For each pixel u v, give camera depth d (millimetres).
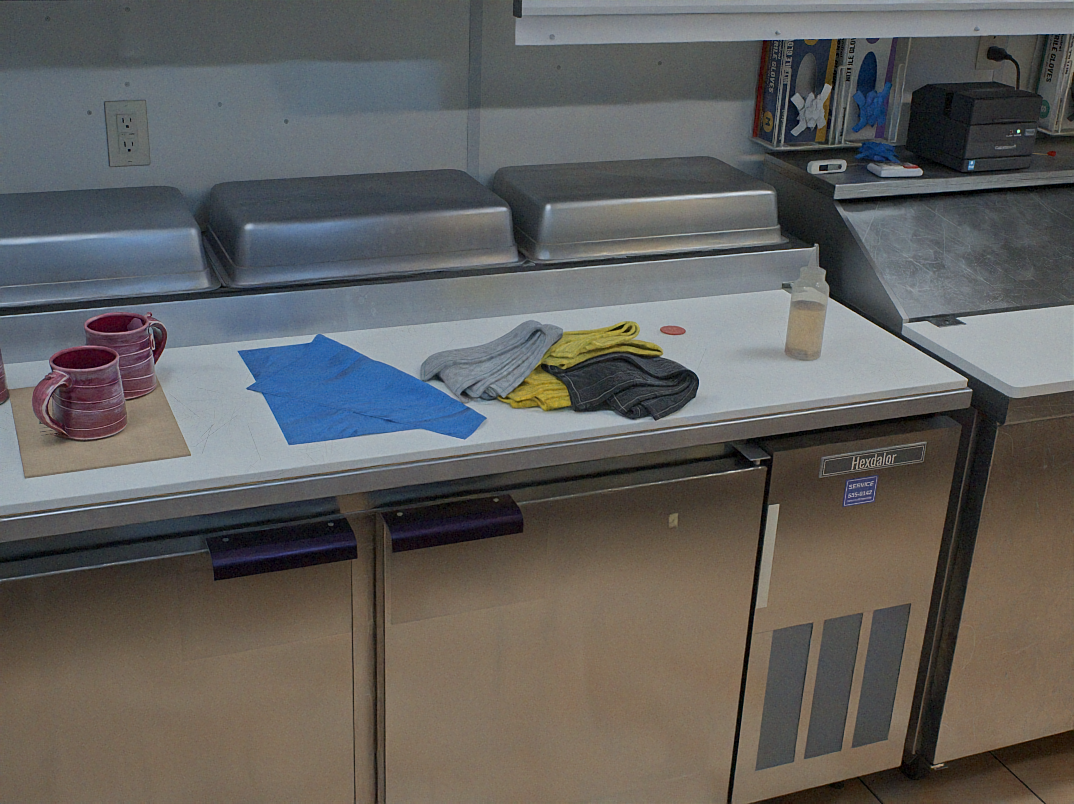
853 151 2841
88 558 1786
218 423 1929
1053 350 2340
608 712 2200
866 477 2210
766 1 2225
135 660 1845
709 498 2106
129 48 2324
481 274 2356
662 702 2236
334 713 2001
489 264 2364
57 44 2279
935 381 2187
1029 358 2300
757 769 2384
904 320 2433
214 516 1865
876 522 2258
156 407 1961
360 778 2134
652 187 2501
